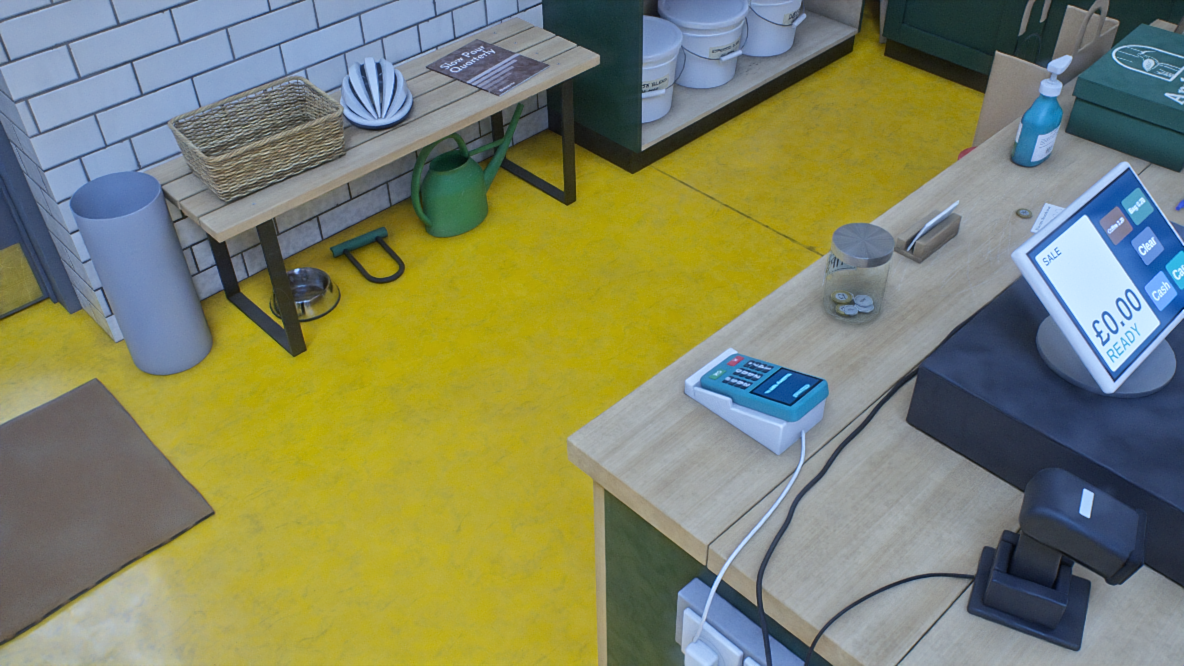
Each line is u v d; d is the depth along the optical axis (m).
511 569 2.227
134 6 2.405
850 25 3.887
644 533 1.292
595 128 3.381
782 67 3.656
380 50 2.939
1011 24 3.469
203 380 2.674
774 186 3.291
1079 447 1.120
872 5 4.255
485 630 2.118
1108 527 0.976
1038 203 1.632
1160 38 1.815
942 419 1.237
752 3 3.581
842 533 1.165
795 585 1.115
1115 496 1.108
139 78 2.492
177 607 2.169
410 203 3.252
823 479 1.223
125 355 2.749
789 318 1.437
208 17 2.541
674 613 1.336
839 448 1.251
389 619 2.140
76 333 2.818
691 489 1.215
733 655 1.183
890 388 1.337
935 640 1.063
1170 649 1.052
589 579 2.206
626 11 3.020
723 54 3.478
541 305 2.876
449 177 3.017
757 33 3.656
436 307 2.876
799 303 1.461
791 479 1.219
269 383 2.662
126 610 2.166
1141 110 1.676
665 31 3.344
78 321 2.855
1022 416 1.155
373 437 2.518
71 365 2.724
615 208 3.215
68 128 2.429
